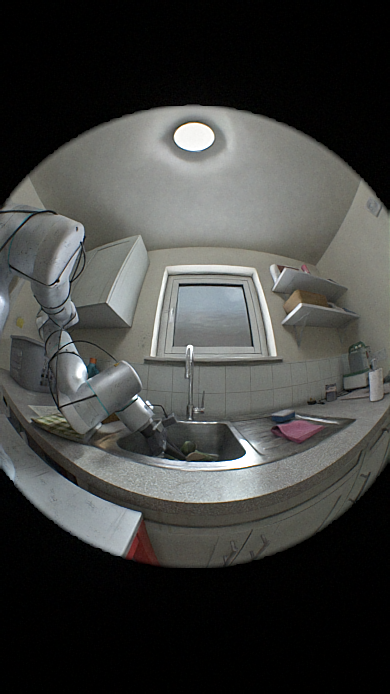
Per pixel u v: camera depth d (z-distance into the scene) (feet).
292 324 2.675
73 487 0.176
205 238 3.565
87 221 2.329
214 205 2.464
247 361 2.453
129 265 2.549
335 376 2.127
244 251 3.756
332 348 2.421
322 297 2.096
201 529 0.223
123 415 1.010
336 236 1.938
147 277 3.478
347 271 2.044
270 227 2.795
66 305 0.904
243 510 0.230
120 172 1.232
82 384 0.737
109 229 2.882
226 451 1.305
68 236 0.309
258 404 2.182
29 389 0.992
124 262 2.333
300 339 2.477
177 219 2.927
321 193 0.987
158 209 2.565
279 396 2.189
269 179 1.370
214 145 0.766
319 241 2.538
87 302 1.999
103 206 2.060
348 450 0.227
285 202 1.848
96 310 2.163
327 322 2.374
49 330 0.904
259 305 3.405
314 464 0.321
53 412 0.827
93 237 2.977
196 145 0.753
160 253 3.880
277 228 2.752
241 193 1.993
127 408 1.039
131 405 1.072
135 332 2.876
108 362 2.631
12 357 1.120
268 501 0.234
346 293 2.321
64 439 0.495
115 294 2.191
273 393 2.226
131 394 0.946
